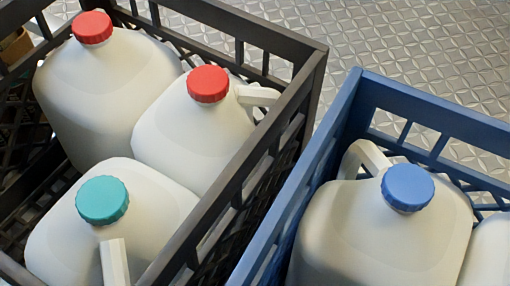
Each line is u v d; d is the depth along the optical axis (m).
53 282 0.410
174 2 0.534
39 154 0.659
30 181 0.659
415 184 0.394
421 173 0.400
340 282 0.427
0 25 0.505
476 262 0.425
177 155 0.479
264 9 1.240
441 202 0.425
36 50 0.567
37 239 0.426
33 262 0.421
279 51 0.495
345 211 0.425
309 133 0.563
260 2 1.257
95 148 0.563
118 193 0.389
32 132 0.625
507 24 1.206
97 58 0.517
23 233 0.639
